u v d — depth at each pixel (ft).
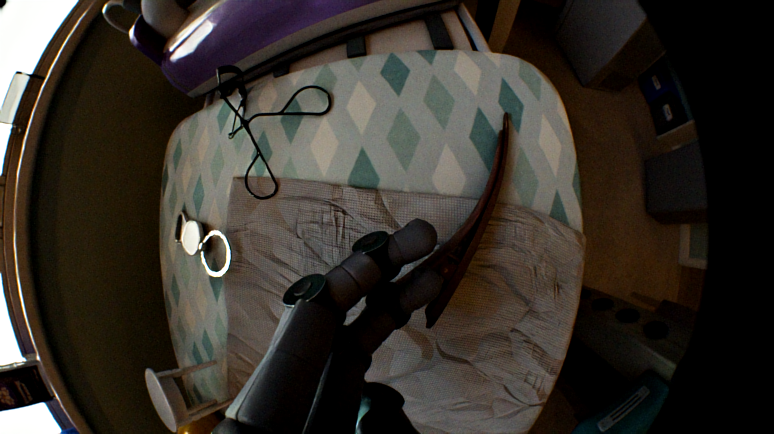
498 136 0.274
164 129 0.952
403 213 0.342
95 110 0.543
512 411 0.228
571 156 0.216
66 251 0.484
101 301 0.627
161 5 0.276
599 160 1.596
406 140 0.346
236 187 0.477
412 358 0.331
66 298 0.454
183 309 0.582
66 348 0.387
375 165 0.367
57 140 0.394
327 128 0.401
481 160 0.297
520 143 0.264
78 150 0.509
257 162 0.462
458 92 0.305
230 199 0.484
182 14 0.359
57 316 0.390
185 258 0.567
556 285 0.228
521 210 0.265
